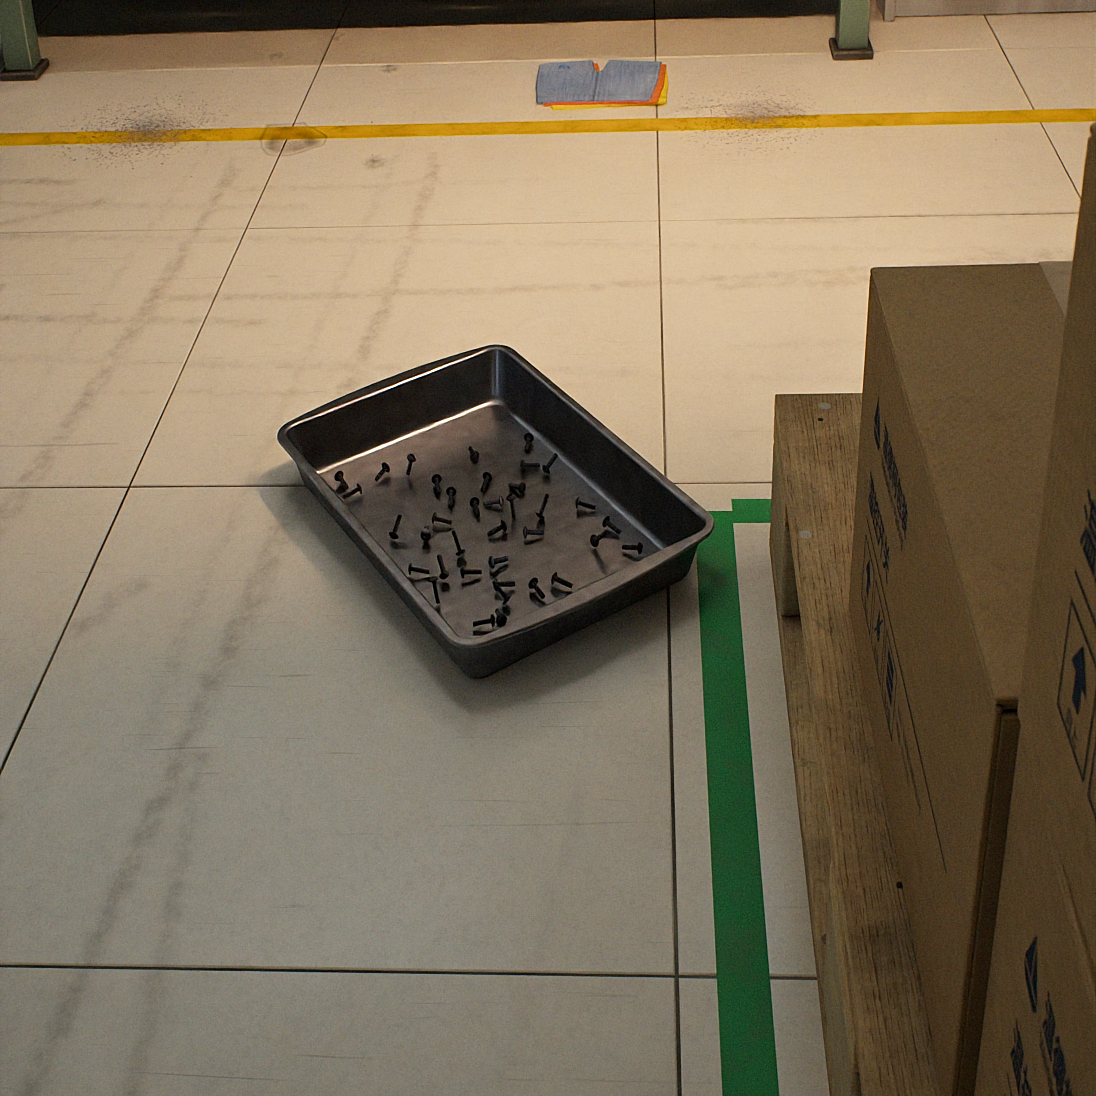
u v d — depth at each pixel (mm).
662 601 1512
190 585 1567
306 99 2609
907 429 978
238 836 1293
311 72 2710
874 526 1106
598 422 1666
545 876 1244
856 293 1987
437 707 1407
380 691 1428
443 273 2084
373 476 1705
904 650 996
